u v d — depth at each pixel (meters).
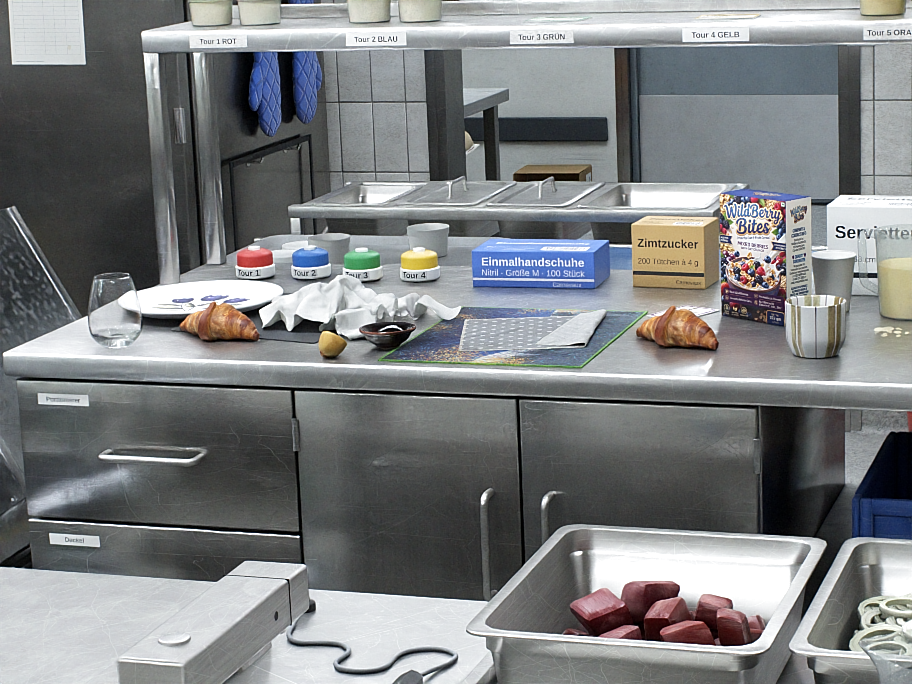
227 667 1.813
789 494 3.523
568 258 3.941
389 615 2.315
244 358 3.516
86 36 5.792
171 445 3.579
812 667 1.898
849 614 2.087
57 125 5.874
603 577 2.239
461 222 4.723
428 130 6.612
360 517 3.501
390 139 6.662
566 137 10.485
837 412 3.941
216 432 3.548
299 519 3.540
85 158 5.869
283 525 3.546
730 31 3.703
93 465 3.632
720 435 3.288
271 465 3.530
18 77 5.880
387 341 3.521
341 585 3.537
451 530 3.457
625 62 10.337
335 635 2.262
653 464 3.331
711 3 3.939
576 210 4.598
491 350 3.485
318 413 3.485
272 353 3.542
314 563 3.544
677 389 3.286
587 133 10.449
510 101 10.556
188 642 1.783
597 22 3.802
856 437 6.353
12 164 5.940
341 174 6.736
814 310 3.328
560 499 3.389
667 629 2.032
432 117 6.600
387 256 4.546
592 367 3.359
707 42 3.719
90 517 3.654
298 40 3.946
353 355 3.505
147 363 3.551
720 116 10.327
